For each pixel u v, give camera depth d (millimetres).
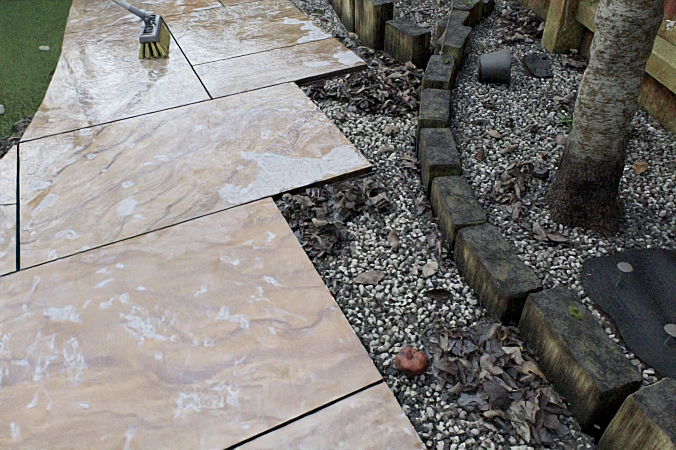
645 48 972
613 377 825
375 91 1751
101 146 1542
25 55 2285
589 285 1030
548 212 1206
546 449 840
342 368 943
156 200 1336
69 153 1516
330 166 1435
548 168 1337
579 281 1038
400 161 1485
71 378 941
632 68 988
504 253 1072
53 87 1849
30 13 2712
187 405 894
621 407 778
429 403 911
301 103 1717
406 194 1365
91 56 2051
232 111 1686
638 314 960
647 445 745
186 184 1386
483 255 1069
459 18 1942
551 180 1303
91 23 2336
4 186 1398
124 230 1249
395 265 1169
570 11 1784
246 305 1061
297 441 841
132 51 2080
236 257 1169
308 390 911
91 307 1067
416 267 1159
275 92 1782
